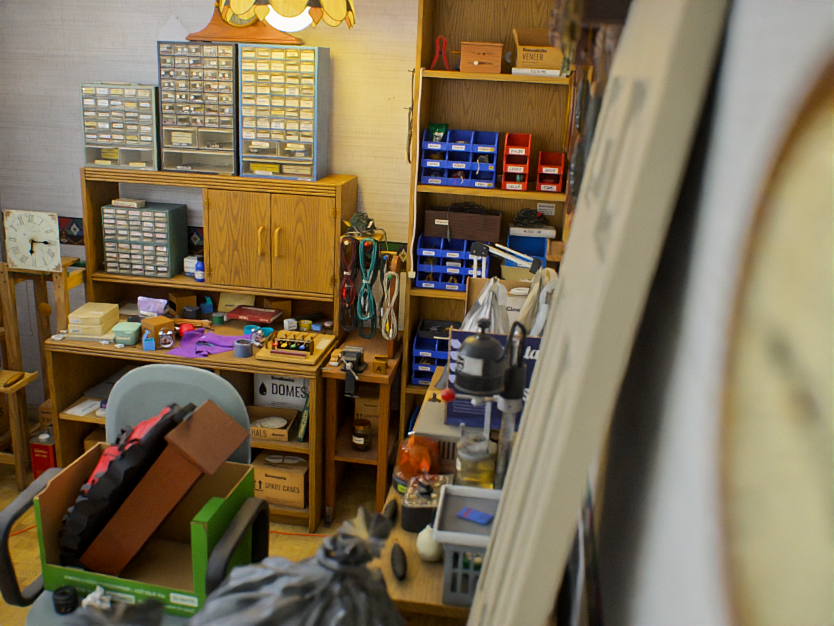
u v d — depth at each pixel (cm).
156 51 334.1
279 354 299.2
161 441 185.8
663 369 83.9
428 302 342.4
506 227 328.2
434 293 310.5
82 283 370.1
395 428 340.1
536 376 133.6
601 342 74.7
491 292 224.9
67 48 339.6
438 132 298.7
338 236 313.3
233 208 316.8
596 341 74.7
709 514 58.7
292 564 146.8
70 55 340.3
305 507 318.4
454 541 159.6
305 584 136.0
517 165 293.7
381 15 316.2
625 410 111.0
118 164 326.1
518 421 215.8
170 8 328.1
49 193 359.9
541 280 239.0
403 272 344.6
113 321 324.6
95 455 213.7
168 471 185.5
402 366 320.7
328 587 135.7
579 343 83.7
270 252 319.6
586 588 139.4
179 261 339.3
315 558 144.2
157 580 202.7
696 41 66.1
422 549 177.5
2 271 324.2
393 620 140.8
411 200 301.2
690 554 63.5
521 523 101.0
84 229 329.3
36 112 350.0
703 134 73.6
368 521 141.0
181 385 211.1
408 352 322.2
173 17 329.0
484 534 162.6
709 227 67.7
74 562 201.1
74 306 374.1
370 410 330.0
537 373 133.4
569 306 104.2
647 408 92.1
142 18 331.1
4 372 334.6
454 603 165.2
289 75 306.0
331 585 136.2
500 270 333.6
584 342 79.7
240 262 322.8
